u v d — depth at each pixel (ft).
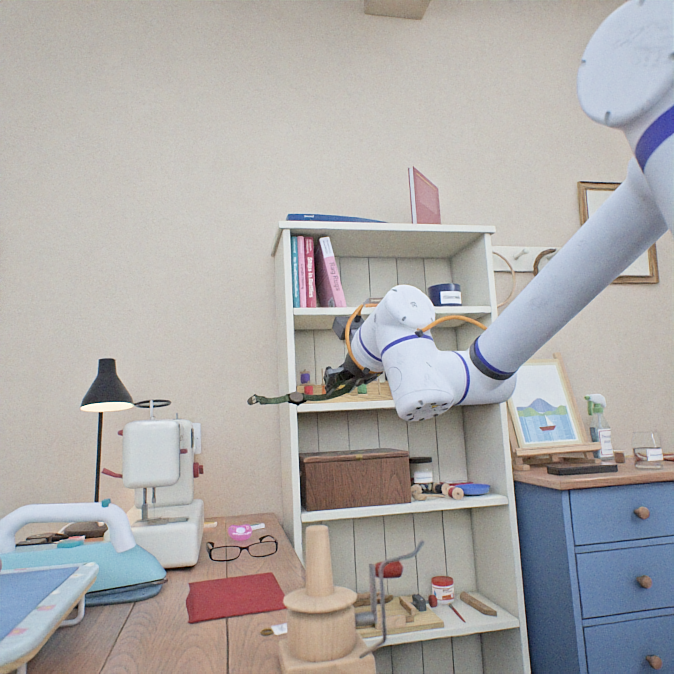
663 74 1.647
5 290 5.308
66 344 5.344
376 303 5.148
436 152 6.469
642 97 1.706
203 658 2.125
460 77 6.690
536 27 7.029
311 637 1.891
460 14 6.828
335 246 5.554
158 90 5.911
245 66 6.153
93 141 5.691
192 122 5.933
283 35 6.304
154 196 5.731
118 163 5.708
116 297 5.503
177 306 5.608
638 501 4.641
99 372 4.644
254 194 5.949
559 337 6.425
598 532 4.526
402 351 3.137
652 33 1.681
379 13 6.555
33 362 5.261
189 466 4.316
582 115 6.965
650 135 1.742
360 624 2.018
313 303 5.034
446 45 6.720
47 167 5.560
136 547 3.065
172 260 5.668
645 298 6.741
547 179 6.718
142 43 5.955
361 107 6.363
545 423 5.642
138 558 3.033
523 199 6.608
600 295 6.620
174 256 5.678
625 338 6.599
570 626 4.435
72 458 5.202
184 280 5.662
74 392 5.293
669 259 6.898
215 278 5.728
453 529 5.722
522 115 6.786
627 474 4.641
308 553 2.017
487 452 5.398
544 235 6.591
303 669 1.852
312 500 4.763
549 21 7.084
